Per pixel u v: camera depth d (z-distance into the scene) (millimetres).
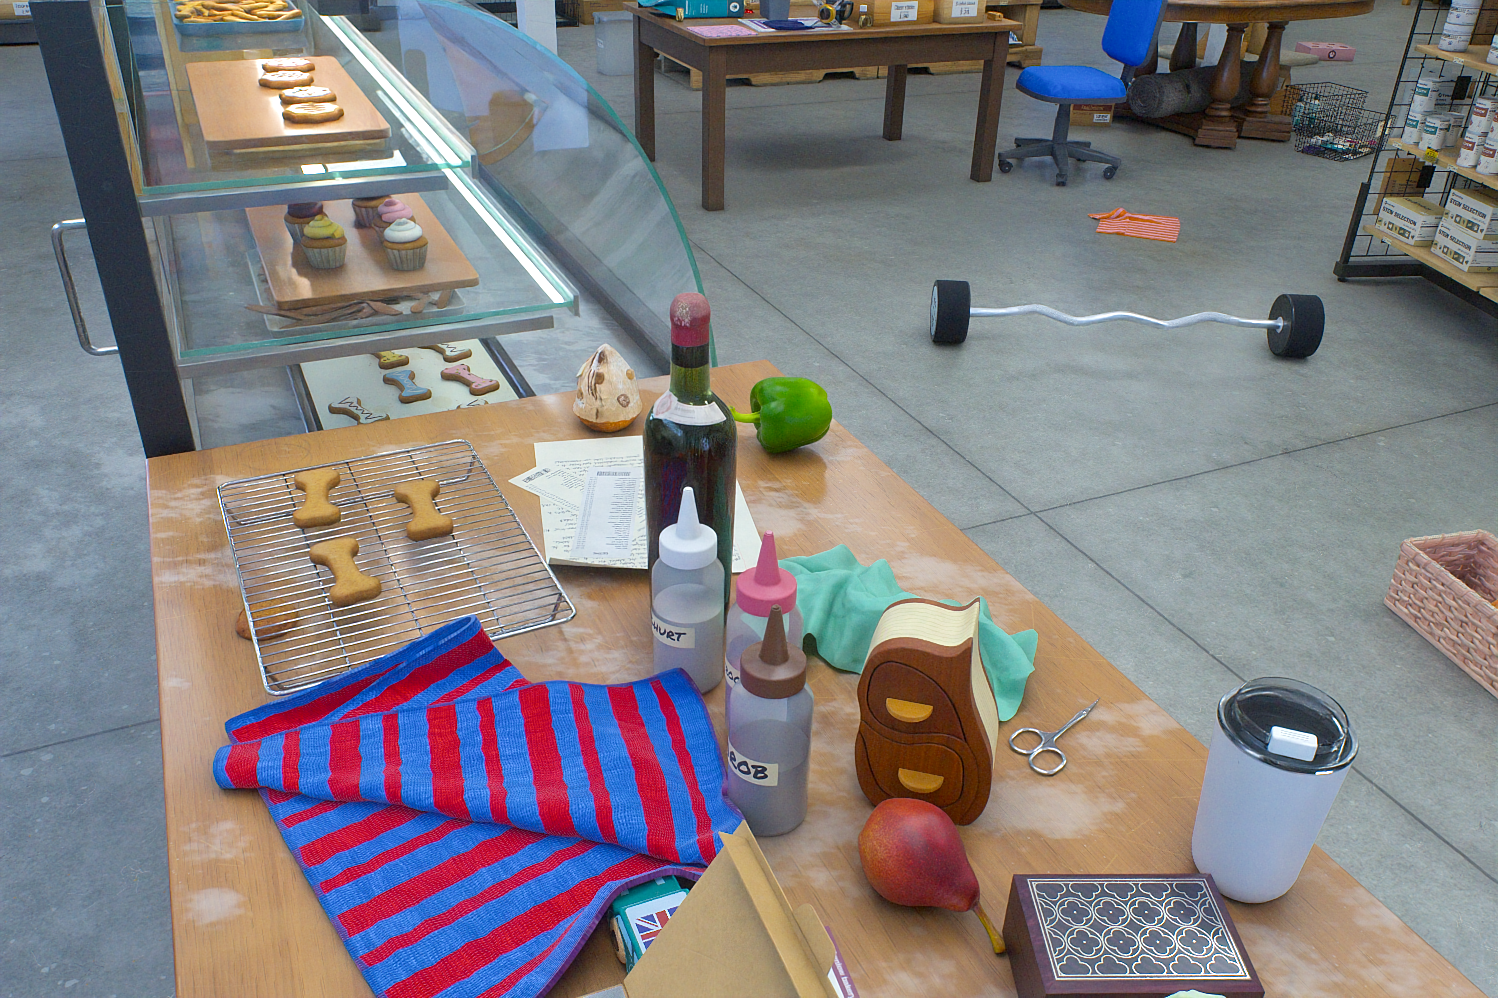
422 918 775
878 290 4382
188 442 1330
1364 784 2216
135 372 1271
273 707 927
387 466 1297
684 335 915
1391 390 3754
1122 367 3844
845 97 7224
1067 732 957
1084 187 5664
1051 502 3082
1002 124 6737
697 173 5667
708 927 626
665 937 649
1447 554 2708
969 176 5770
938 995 742
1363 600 2739
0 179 5237
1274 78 6458
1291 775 734
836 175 5712
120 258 1213
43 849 1985
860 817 870
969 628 810
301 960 750
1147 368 3843
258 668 995
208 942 759
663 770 885
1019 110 7062
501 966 745
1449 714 2398
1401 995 753
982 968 760
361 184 1291
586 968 751
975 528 2959
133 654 2433
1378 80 8227
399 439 1351
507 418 1405
